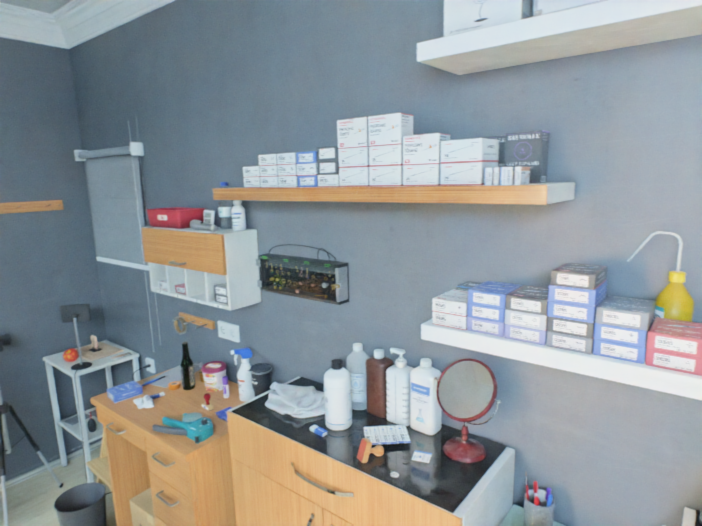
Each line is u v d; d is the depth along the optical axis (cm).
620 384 123.4
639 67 109.6
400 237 158.7
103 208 287.6
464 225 143.5
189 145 225.0
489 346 119.4
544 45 107.1
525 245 132.9
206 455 177.9
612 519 130.4
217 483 183.3
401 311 163.5
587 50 112.6
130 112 253.5
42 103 277.7
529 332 114.3
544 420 137.9
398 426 153.7
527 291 119.2
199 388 224.7
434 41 115.2
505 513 141.4
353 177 140.0
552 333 110.7
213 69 204.8
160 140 239.9
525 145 119.5
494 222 137.5
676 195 109.2
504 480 137.6
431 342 157.9
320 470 143.9
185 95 220.5
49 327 292.4
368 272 169.7
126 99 253.9
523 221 132.2
